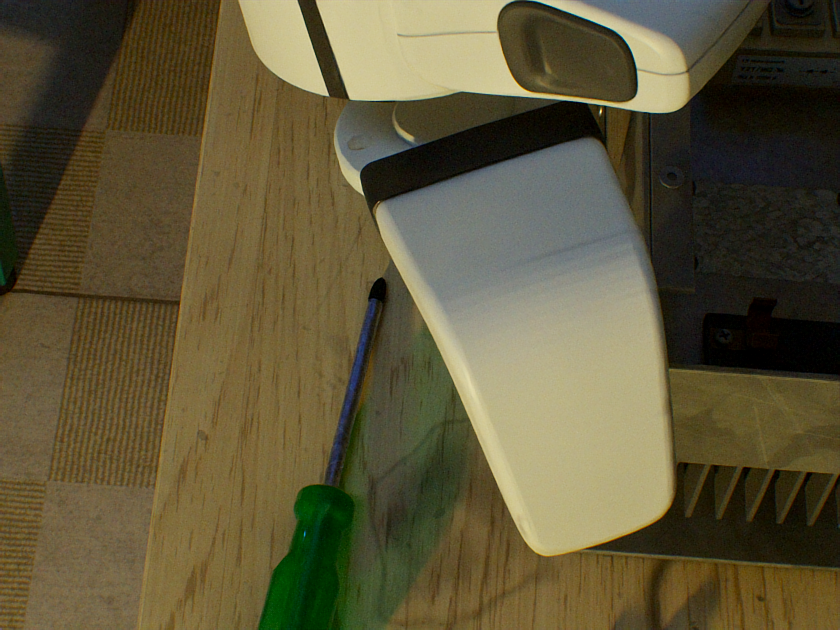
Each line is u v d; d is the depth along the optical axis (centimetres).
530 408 44.9
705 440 65.8
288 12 45.5
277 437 75.2
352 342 77.5
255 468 74.4
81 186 155.3
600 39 42.6
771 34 74.1
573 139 48.2
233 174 81.3
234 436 75.1
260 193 80.9
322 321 77.9
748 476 73.4
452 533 73.5
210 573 72.1
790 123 75.0
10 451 143.0
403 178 48.0
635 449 46.0
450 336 44.4
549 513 46.4
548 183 47.1
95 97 159.9
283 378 76.5
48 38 162.7
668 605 72.6
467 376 44.4
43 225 153.2
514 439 45.2
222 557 72.5
